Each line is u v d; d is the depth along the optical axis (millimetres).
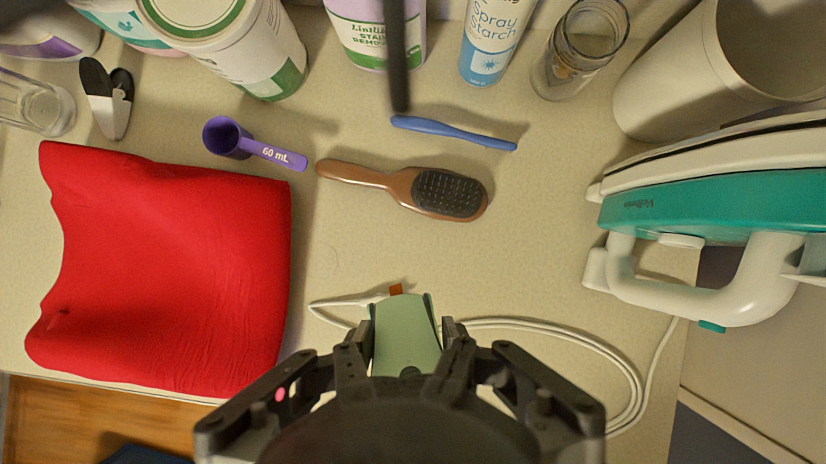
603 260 366
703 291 239
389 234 399
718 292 223
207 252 366
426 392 94
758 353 785
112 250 403
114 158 355
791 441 696
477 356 141
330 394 408
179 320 369
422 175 376
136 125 412
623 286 325
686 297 247
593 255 372
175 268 392
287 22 329
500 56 322
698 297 237
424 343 179
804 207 177
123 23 338
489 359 139
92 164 357
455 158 393
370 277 402
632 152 382
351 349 144
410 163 396
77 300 405
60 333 381
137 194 347
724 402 853
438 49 391
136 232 396
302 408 131
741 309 208
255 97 386
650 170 269
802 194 179
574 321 391
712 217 215
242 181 344
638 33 369
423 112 393
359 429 54
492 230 393
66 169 363
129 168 348
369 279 402
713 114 283
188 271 388
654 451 390
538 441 91
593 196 364
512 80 387
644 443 391
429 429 54
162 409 1371
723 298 217
